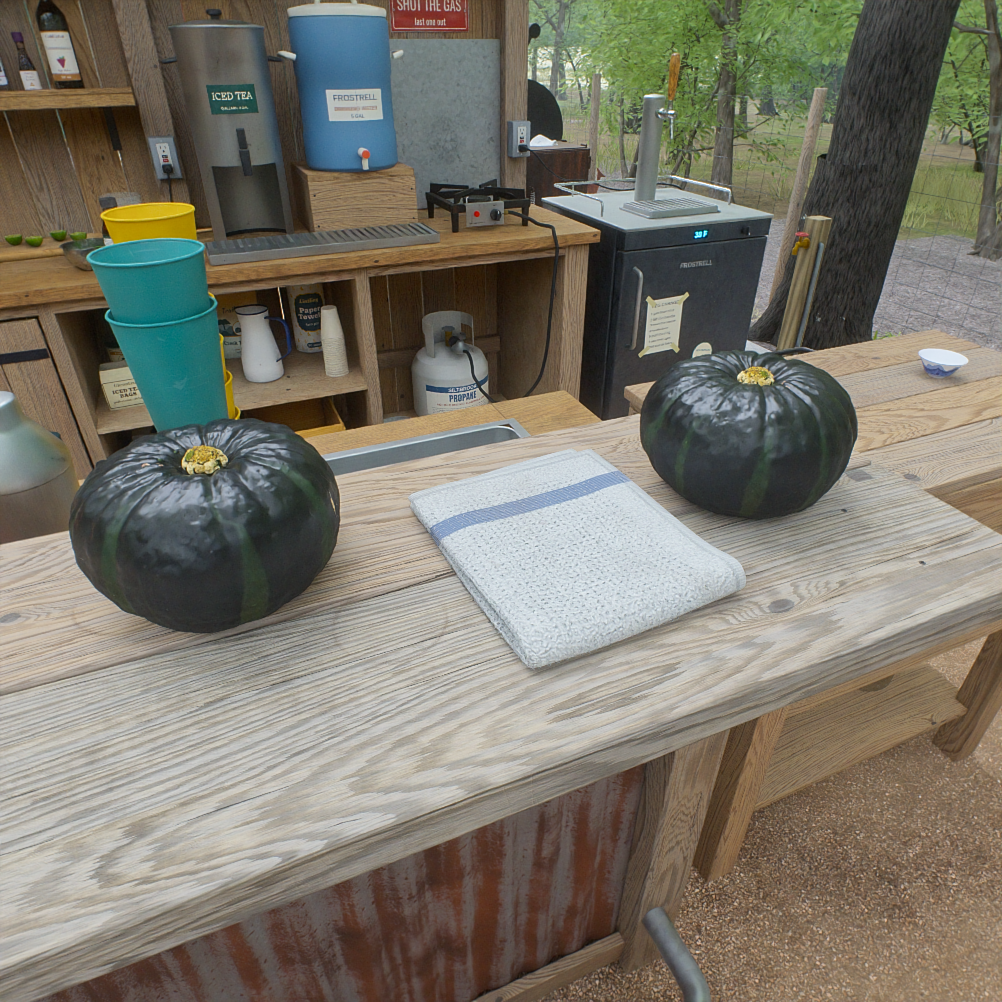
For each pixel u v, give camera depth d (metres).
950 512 0.597
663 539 0.528
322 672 0.446
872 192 3.318
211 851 0.345
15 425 0.605
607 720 0.413
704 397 0.548
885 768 1.603
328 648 0.464
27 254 1.985
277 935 0.845
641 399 1.205
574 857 1.035
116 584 0.424
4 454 0.596
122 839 0.350
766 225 2.482
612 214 2.470
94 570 0.426
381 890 0.885
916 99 3.129
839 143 3.351
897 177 3.280
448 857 0.889
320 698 0.428
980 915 1.325
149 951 0.334
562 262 2.329
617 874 1.109
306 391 2.221
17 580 0.524
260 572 0.427
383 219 2.219
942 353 1.295
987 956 1.264
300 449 0.480
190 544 0.408
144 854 0.344
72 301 1.809
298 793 0.373
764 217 2.459
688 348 2.631
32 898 0.325
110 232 0.702
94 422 1.997
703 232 2.393
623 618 0.460
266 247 1.974
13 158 2.072
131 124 2.144
